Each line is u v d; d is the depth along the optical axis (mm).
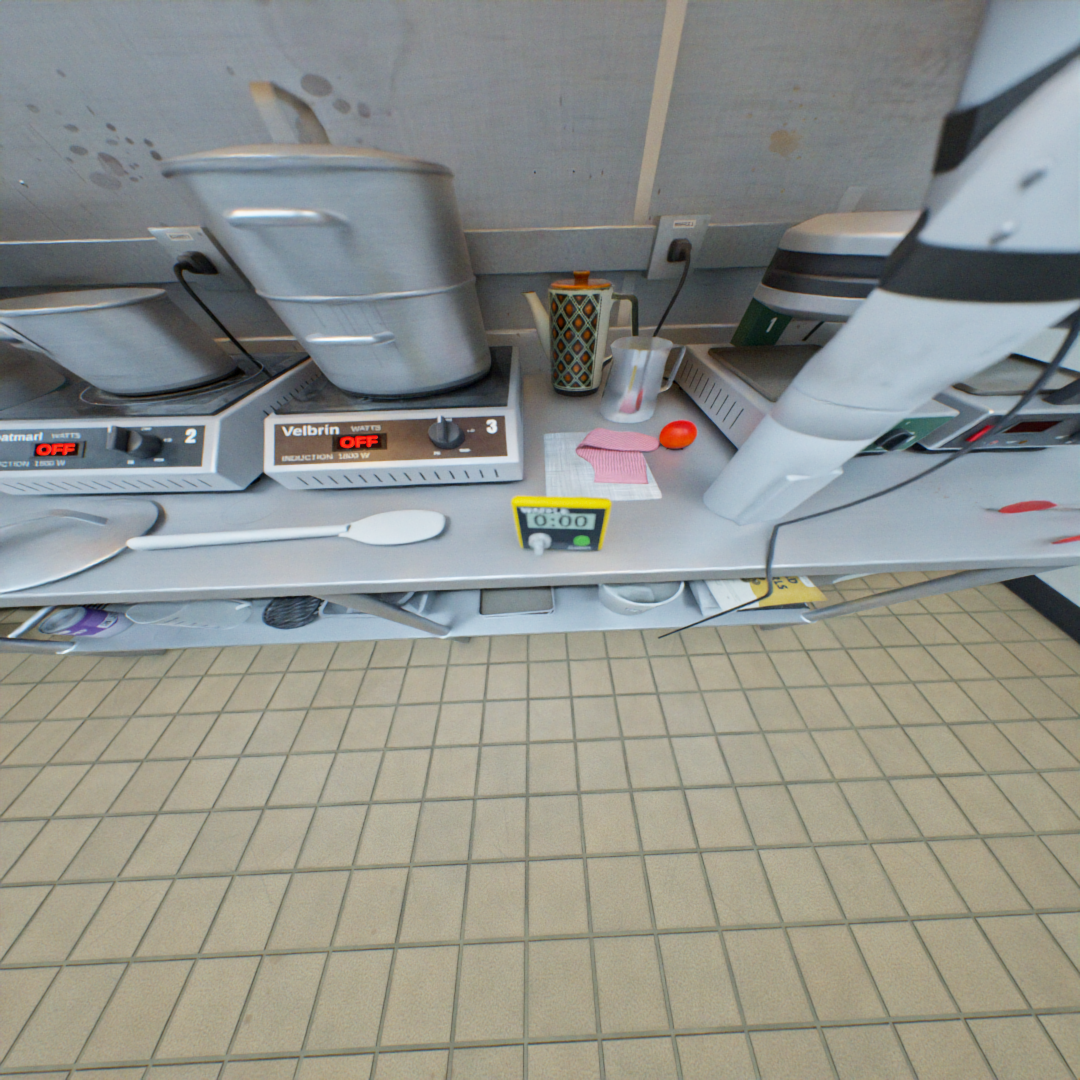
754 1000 584
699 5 318
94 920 665
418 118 375
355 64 340
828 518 349
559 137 392
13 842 752
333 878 702
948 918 648
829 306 318
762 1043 554
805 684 971
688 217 441
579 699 952
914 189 448
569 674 1006
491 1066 543
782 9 321
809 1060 542
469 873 705
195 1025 576
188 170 209
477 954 626
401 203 241
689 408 550
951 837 732
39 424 356
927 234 138
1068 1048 546
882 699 938
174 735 903
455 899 677
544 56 340
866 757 840
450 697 962
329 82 350
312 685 994
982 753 841
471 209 449
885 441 379
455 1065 545
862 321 170
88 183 412
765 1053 548
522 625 897
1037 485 383
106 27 316
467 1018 576
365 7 312
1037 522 339
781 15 324
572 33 329
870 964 610
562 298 438
